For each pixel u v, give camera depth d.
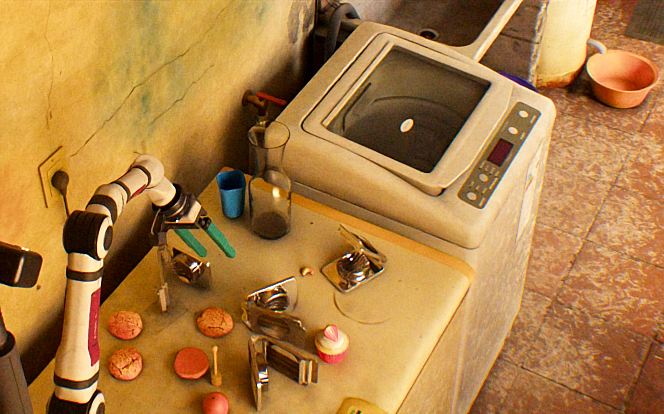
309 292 2.290
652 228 3.544
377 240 2.393
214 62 2.683
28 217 2.198
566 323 3.270
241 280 2.332
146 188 1.956
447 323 2.233
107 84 2.299
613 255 3.466
